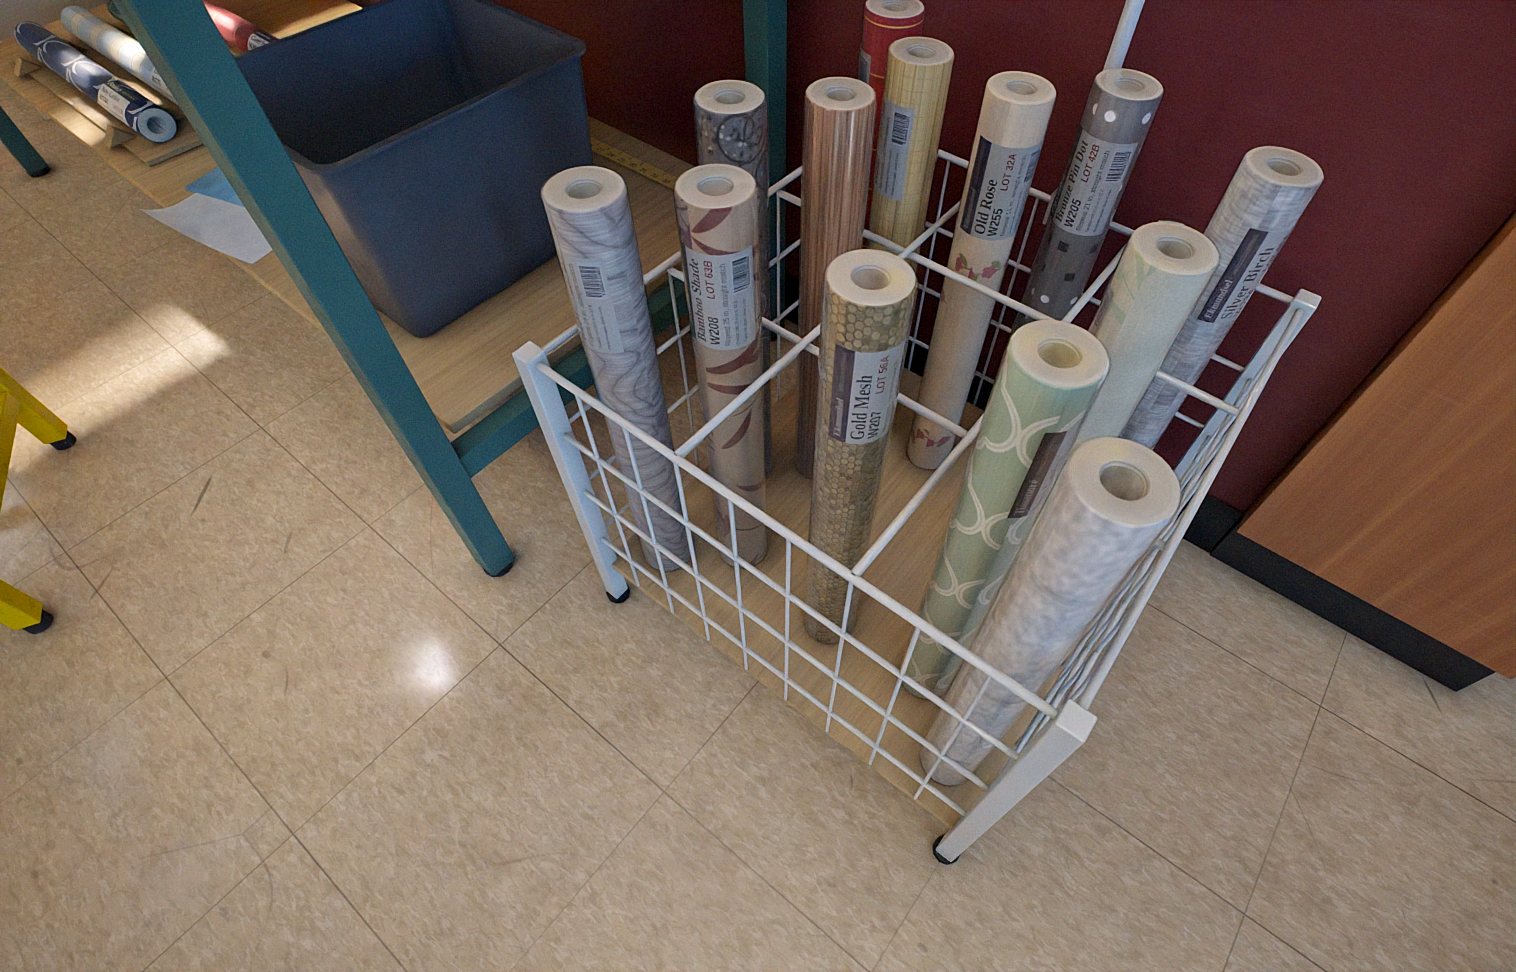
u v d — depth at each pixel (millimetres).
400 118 1073
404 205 848
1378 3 614
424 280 925
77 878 825
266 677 969
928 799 807
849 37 943
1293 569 1028
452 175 876
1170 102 761
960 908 830
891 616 935
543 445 1208
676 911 823
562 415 740
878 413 570
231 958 786
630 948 801
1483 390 716
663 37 1140
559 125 960
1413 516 842
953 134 941
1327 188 723
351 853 849
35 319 1357
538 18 1292
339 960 787
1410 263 719
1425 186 673
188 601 1031
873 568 976
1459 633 899
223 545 1085
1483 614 863
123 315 1368
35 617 978
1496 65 592
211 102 514
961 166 963
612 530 1115
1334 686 991
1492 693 989
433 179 859
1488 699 984
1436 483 801
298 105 963
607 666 990
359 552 1083
